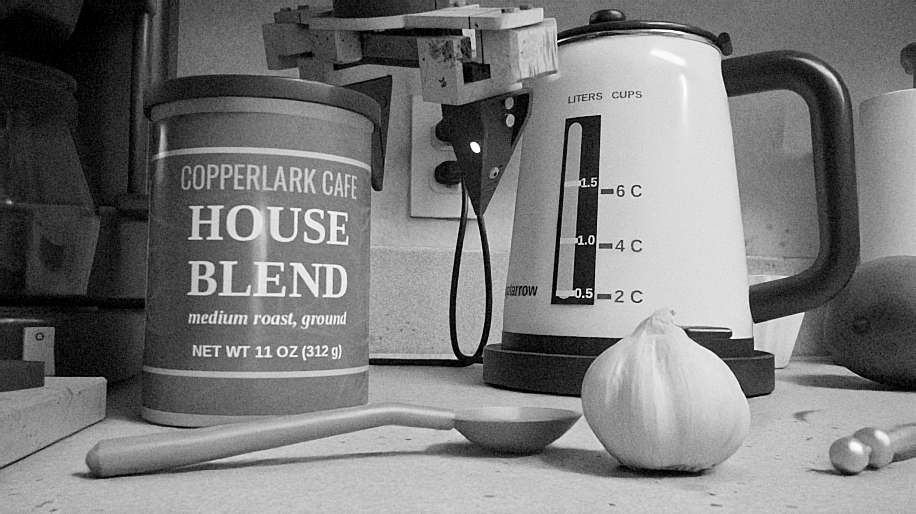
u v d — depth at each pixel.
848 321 0.555
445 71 0.366
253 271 0.344
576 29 0.525
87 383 0.342
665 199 0.494
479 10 0.373
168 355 0.350
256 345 0.343
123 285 0.593
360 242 0.378
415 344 0.785
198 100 0.350
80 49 0.594
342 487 0.242
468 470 0.269
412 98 0.813
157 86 0.359
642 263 0.487
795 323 0.716
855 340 0.552
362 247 0.380
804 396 0.504
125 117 0.598
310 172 0.355
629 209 0.493
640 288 0.485
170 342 0.350
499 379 0.521
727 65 0.534
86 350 0.448
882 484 0.257
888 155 0.748
